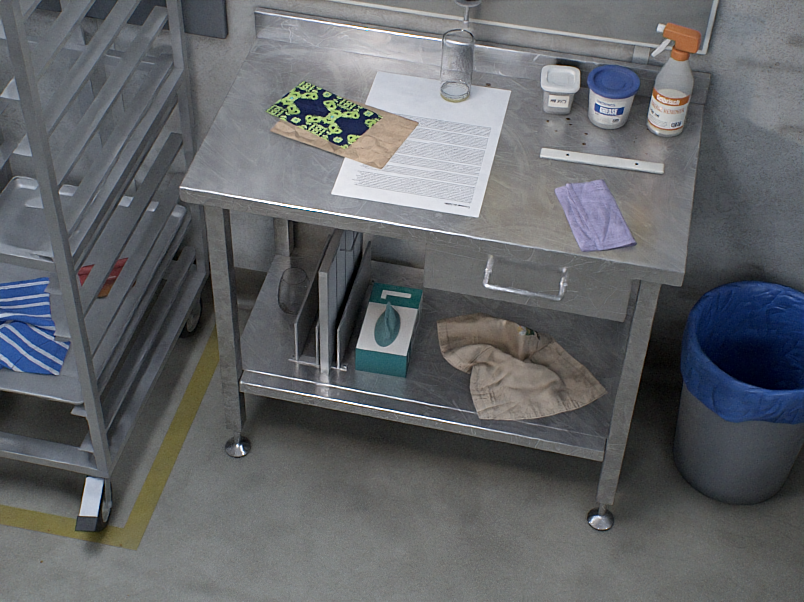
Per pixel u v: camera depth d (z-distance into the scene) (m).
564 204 2.715
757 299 3.215
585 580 3.141
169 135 3.267
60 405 3.470
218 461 3.355
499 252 2.665
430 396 3.162
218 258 2.906
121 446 3.155
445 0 2.934
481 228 2.671
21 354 3.080
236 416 3.268
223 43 3.167
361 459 3.368
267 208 2.723
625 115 2.882
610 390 3.189
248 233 3.574
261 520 3.235
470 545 3.199
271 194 2.728
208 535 3.203
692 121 2.923
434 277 2.771
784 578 3.162
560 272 2.684
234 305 3.028
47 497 3.272
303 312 3.189
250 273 3.667
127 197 3.445
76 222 2.718
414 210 2.704
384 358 3.167
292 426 3.436
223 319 3.037
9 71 3.375
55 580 3.113
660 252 2.634
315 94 2.957
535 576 3.144
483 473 3.346
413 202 2.720
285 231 3.426
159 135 3.408
